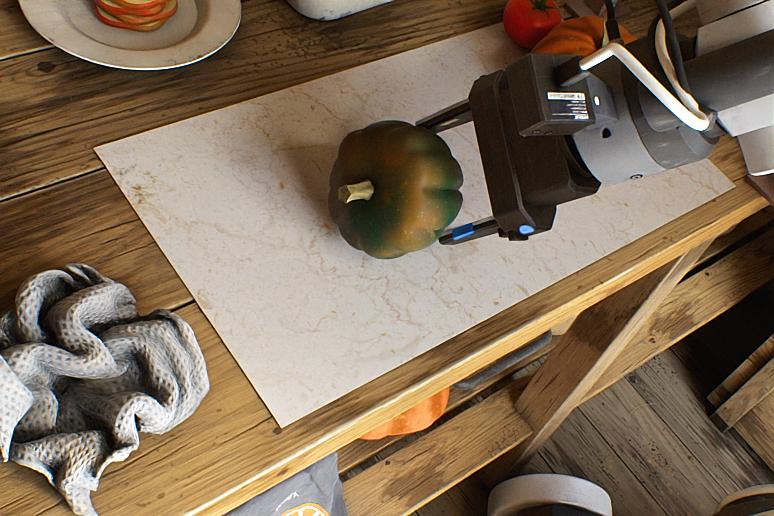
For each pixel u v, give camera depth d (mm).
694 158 586
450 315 703
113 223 681
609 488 1667
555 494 1410
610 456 1708
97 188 697
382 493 1311
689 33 1019
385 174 658
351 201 680
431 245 741
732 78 511
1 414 521
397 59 870
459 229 687
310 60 842
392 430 1288
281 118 786
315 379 642
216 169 735
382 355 667
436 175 656
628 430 1753
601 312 1213
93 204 687
